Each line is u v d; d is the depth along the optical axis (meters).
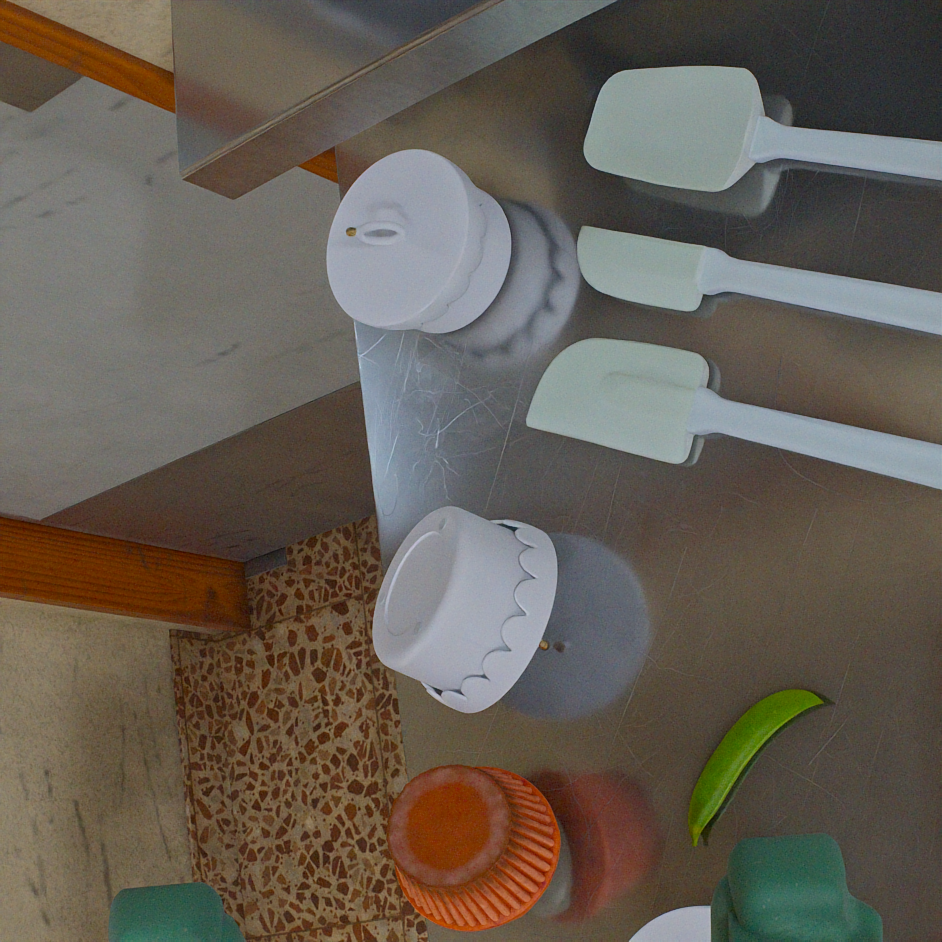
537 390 0.774
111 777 1.972
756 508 0.699
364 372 0.852
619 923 0.705
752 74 0.715
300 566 2.108
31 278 1.290
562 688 0.745
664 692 0.712
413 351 0.834
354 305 0.800
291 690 2.082
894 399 0.667
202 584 2.094
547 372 0.772
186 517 1.939
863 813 0.645
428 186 0.784
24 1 0.809
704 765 0.693
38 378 1.486
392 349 0.843
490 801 0.684
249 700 2.125
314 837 2.018
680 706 0.706
